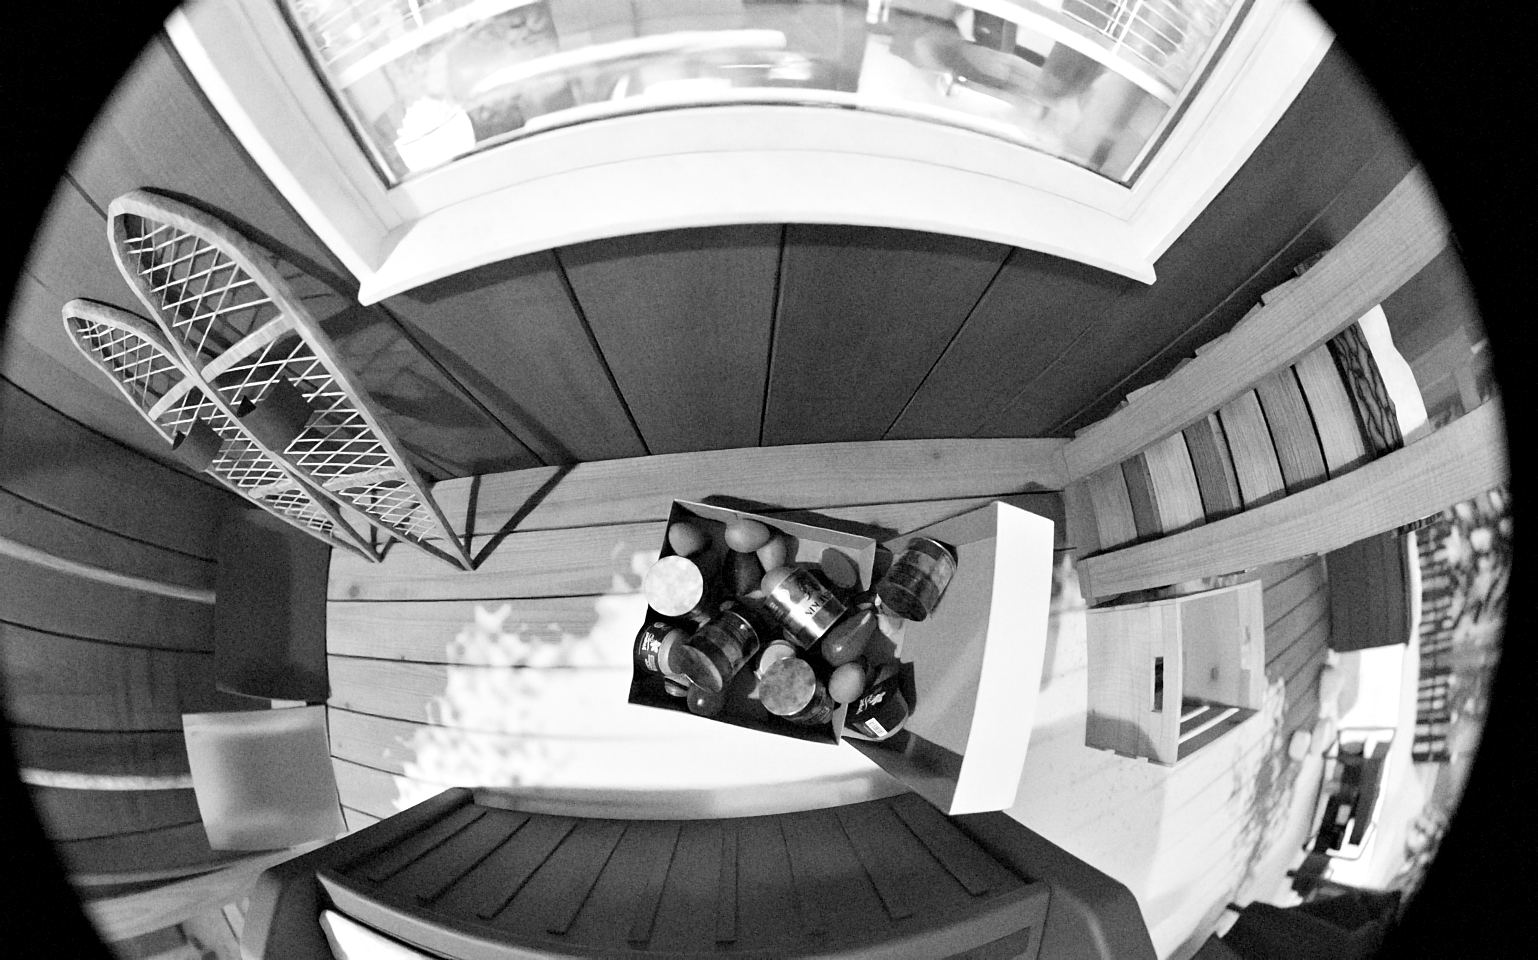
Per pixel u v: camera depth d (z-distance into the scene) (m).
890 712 0.624
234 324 0.258
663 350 0.555
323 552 0.811
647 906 0.405
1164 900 0.599
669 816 0.730
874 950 0.280
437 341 0.444
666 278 0.423
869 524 0.866
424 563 0.834
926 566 0.641
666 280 0.427
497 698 0.774
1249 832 0.609
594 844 0.583
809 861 0.516
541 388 0.602
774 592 0.669
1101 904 0.229
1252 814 0.629
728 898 0.426
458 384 0.551
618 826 0.651
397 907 0.271
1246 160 0.129
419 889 0.347
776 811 0.736
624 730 0.769
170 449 0.386
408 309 0.376
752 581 0.773
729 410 0.742
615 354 0.549
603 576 0.836
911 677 0.724
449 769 0.730
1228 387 0.371
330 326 0.348
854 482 0.885
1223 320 0.391
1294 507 0.273
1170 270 0.336
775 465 0.891
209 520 0.584
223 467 0.545
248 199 0.141
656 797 0.739
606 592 0.831
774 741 0.769
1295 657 0.763
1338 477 0.191
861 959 0.275
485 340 0.468
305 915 0.207
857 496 0.879
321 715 0.717
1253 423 0.372
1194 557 0.479
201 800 0.291
